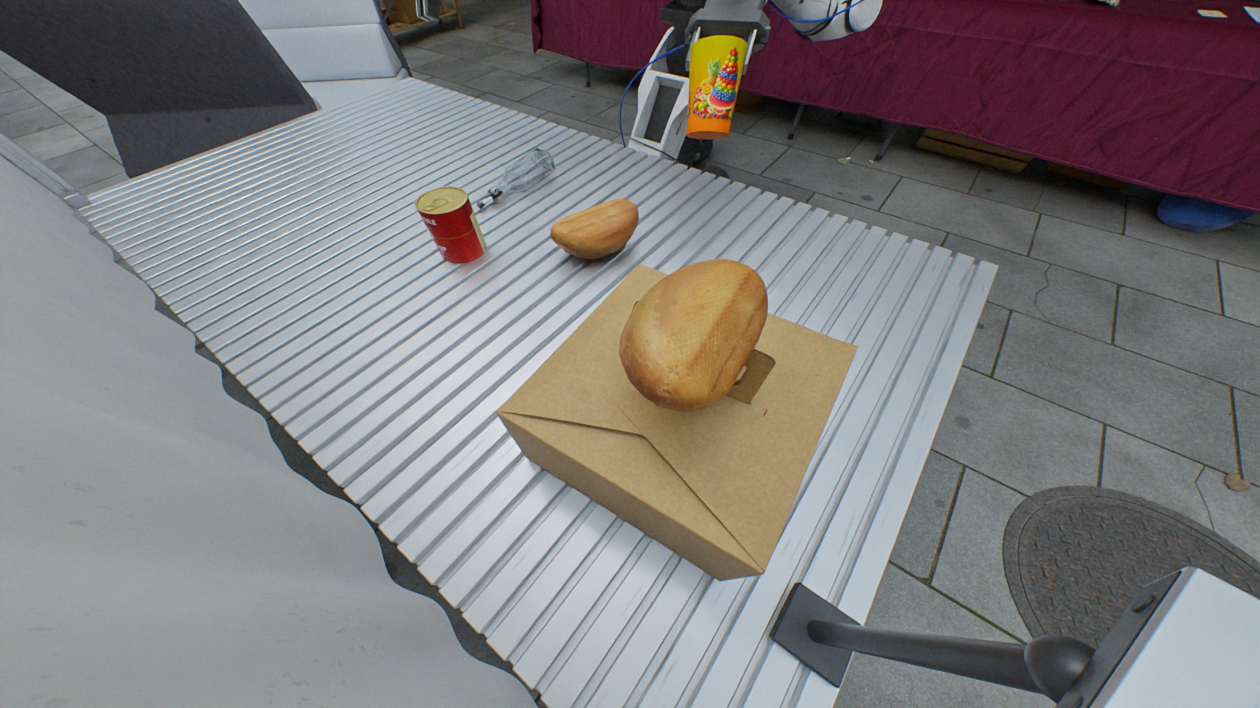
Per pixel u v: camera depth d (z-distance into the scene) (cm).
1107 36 140.3
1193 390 127.6
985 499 109.4
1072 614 93.2
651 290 29.5
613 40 242.8
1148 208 185.2
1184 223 170.8
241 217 80.7
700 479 30.8
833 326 58.6
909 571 99.6
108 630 13.5
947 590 96.9
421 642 31.0
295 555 29.6
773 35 195.0
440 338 59.4
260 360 58.6
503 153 93.0
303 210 80.9
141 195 86.2
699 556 35.0
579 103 273.8
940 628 92.5
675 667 35.5
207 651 15.9
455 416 51.4
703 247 71.2
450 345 58.6
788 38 192.2
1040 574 98.3
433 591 100.0
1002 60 158.6
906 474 45.2
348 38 187.2
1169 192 155.5
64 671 11.8
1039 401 126.9
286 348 59.1
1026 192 195.6
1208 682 12.0
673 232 74.4
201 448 31.7
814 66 194.8
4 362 23.9
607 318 41.3
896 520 42.3
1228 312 146.5
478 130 100.3
